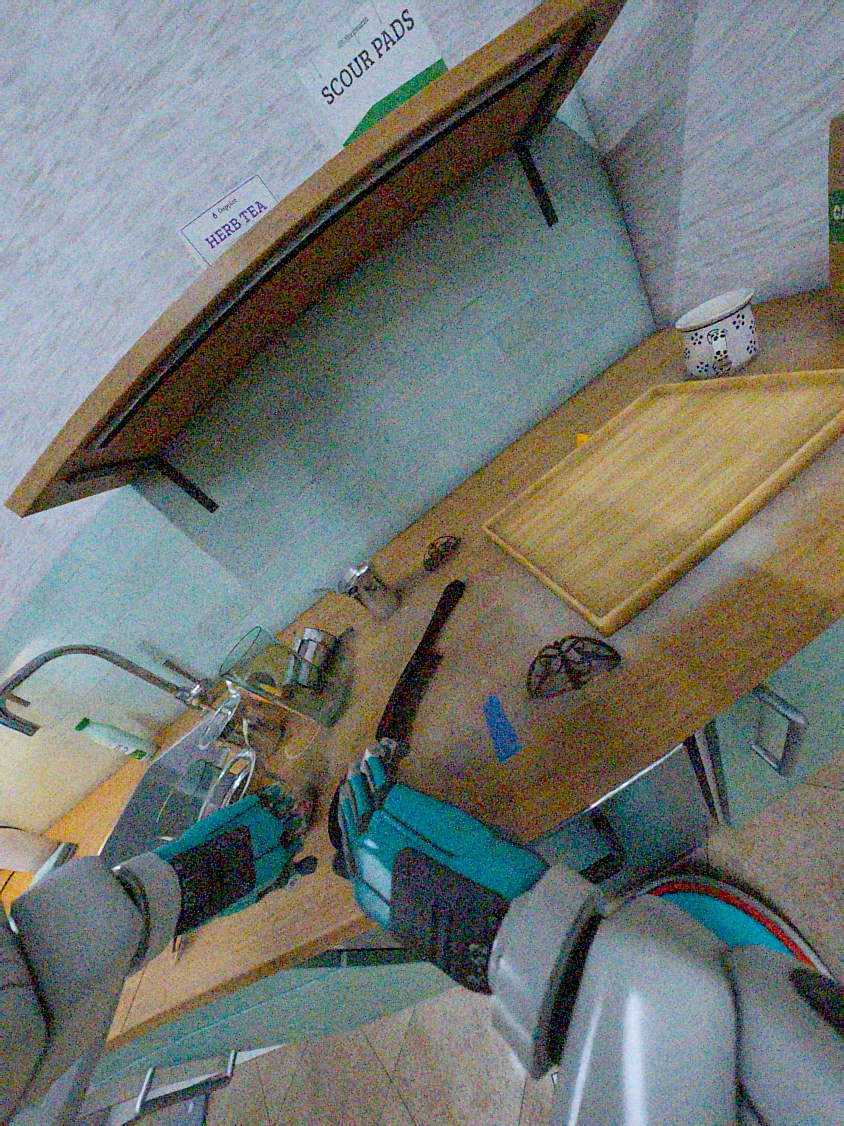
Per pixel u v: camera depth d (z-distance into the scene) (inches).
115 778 30.70
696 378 15.77
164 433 19.11
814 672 10.23
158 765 26.39
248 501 24.12
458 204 18.95
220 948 9.19
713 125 13.76
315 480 24.71
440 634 14.48
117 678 27.80
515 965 2.48
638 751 6.88
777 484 8.60
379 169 11.91
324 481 24.91
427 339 22.23
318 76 11.05
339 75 11.12
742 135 13.19
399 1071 24.11
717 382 13.63
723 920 17.95
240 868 5.69
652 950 2.07
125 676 27.92
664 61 13.39
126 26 12.31
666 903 2.88
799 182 12.75
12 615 23.13
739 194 14.99
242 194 12.39
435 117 11.17
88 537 22.12
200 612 27.08
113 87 13.01
